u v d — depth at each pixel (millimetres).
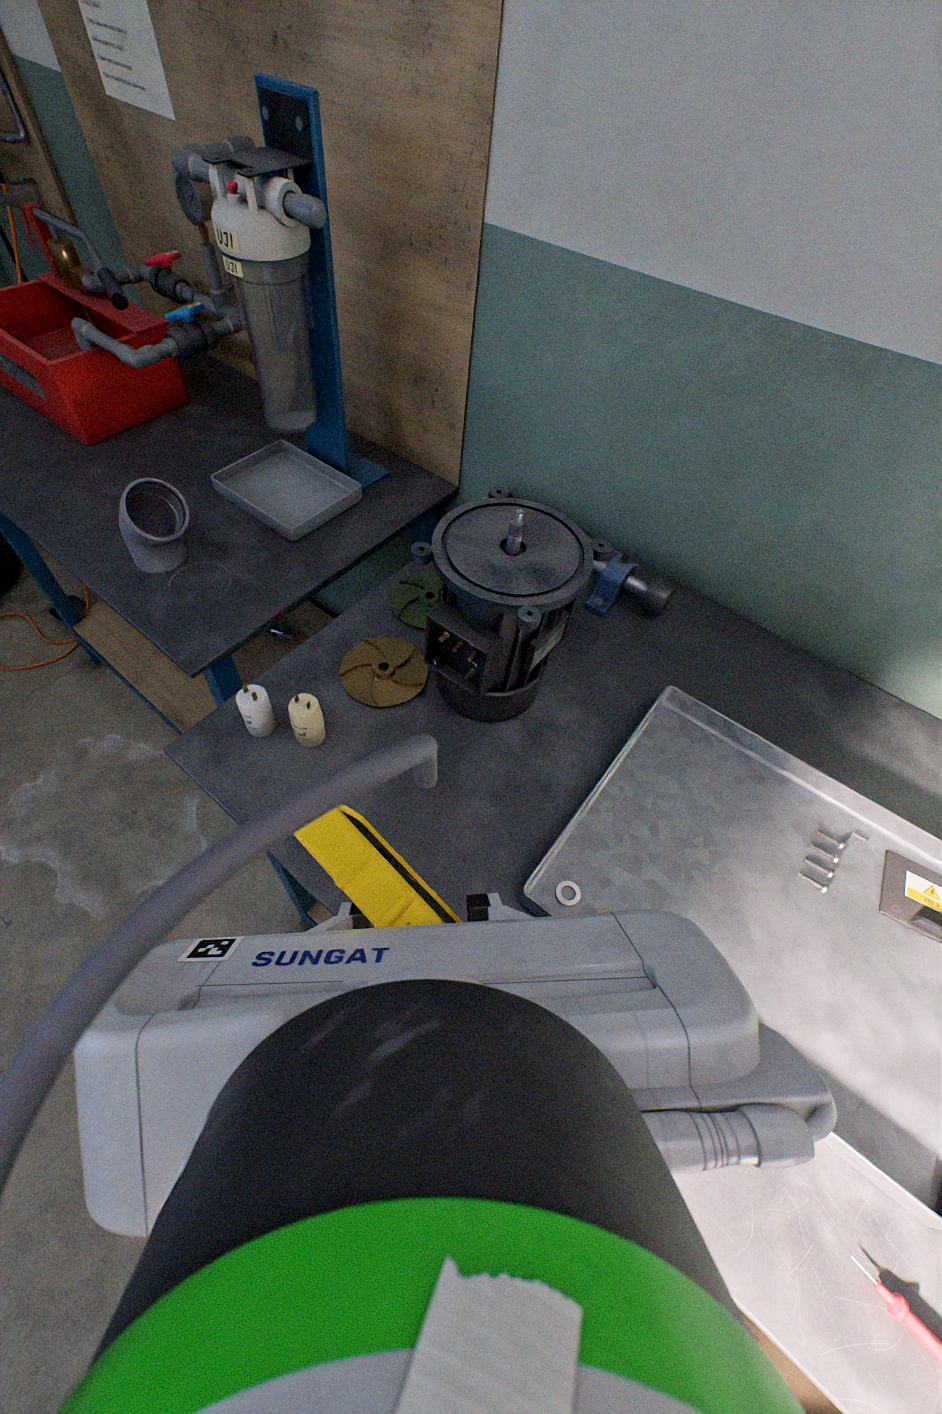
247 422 1172
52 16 1024
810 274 580
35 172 1319
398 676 750
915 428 600
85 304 1104
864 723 752
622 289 695
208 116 931
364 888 247
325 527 989
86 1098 144
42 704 1688
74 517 974
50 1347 967
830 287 576
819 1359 420
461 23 641
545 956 185
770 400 666
